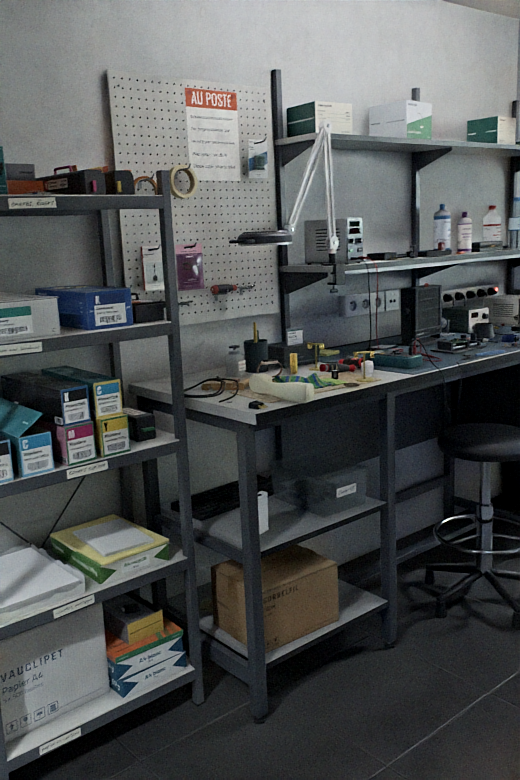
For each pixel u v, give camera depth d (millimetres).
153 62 2252
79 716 1992
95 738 2090
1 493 1741
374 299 2955
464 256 2910
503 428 2675
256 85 2506
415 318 2757
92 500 2308
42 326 1763
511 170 3480
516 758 1943
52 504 2224
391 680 2291
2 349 1699
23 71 2011
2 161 1706
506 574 2730
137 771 1954
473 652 2422
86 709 2020
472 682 2265
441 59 3086
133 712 2194
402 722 2097
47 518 2219
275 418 1910
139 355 2349
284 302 2669
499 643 2467
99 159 2180
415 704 2173
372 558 3136
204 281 2447
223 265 2488
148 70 2245
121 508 2378
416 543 2959
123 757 2009
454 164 3229
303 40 2610
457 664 2360
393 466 2347
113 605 2190
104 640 2056
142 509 2429
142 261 2254
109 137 2192
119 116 2182
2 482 1744
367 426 3035
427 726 2077
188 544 2109
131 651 2061
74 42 2090
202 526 2233
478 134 3136
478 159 3332
